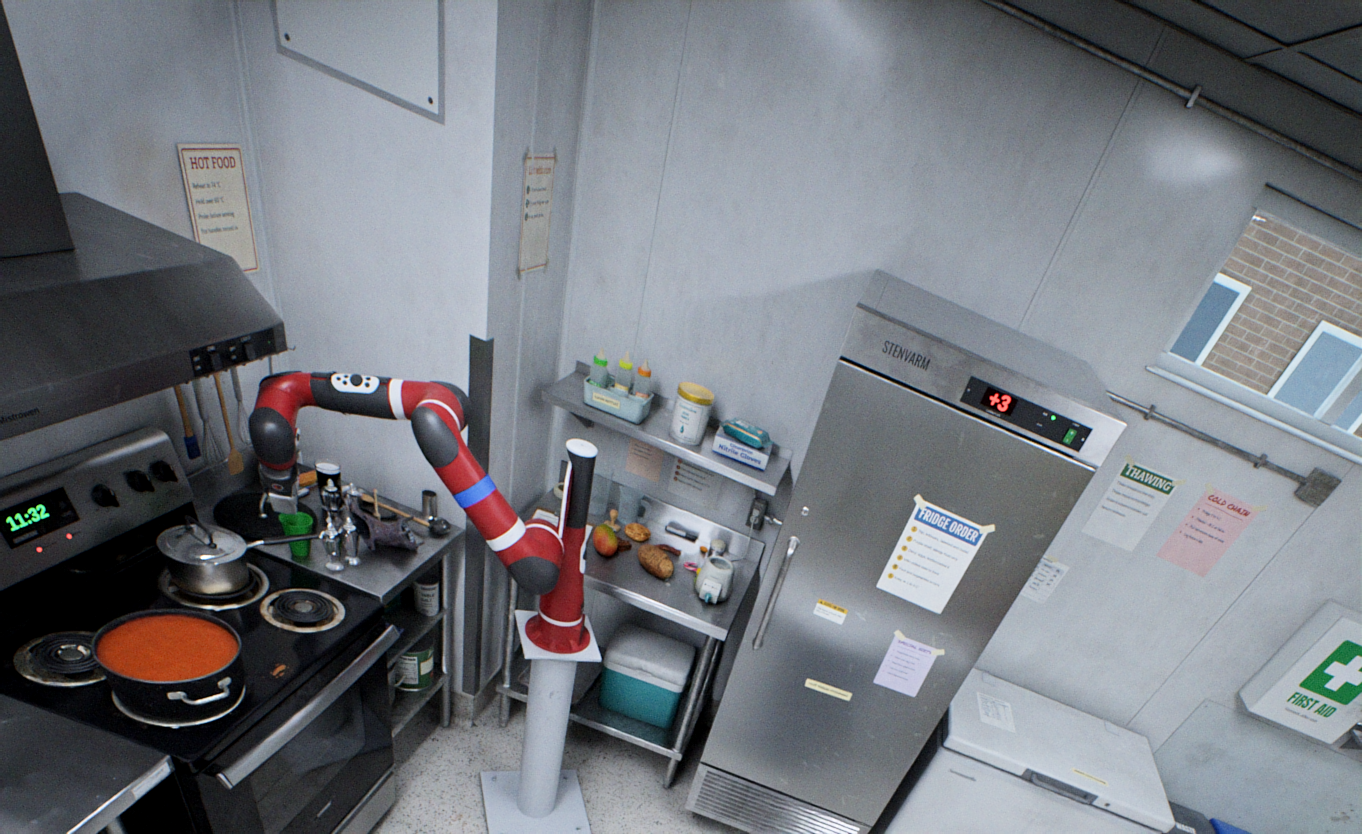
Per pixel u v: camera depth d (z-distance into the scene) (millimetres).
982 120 2035
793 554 2192
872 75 2019
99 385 1302
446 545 2415
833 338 2450
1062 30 1883
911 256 2265
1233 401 2400
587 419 2742
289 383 1750
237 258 1985
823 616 2308
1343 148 1938
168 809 1711
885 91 2035
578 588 2224
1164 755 3258
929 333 1805
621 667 2953
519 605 3185
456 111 1781
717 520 2945
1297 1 1360
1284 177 1994
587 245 2411
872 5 1933
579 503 2023
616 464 2872
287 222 2012
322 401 1777
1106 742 2986
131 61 1573
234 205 1921
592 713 3075
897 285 2165
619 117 2182
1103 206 2104
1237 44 1772
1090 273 2208
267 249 2064
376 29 1708
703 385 2624
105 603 1797
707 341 2529
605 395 2457
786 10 1969
